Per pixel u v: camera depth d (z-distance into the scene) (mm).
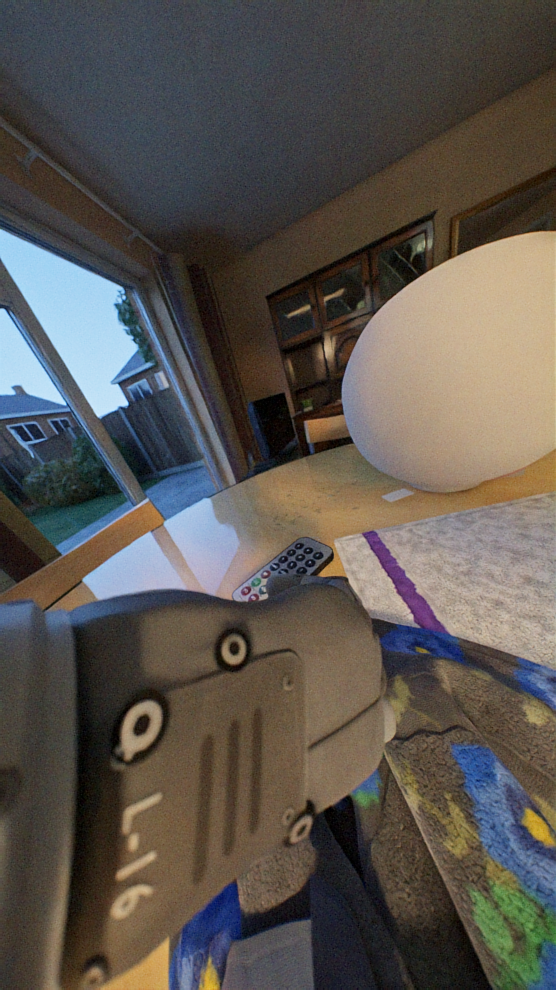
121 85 881
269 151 1290
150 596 54
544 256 161
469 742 89
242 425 2225
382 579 211
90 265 1302
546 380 169
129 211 1363
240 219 1686
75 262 1248
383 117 1312
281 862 81
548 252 161
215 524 454
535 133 1463
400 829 86
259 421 1643
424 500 317
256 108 1084
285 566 259
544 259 160
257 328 2320
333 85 1094
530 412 181
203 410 2005
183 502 3070
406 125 1401
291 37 903
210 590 283
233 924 84
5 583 518
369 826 84
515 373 170
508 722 104
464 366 180
